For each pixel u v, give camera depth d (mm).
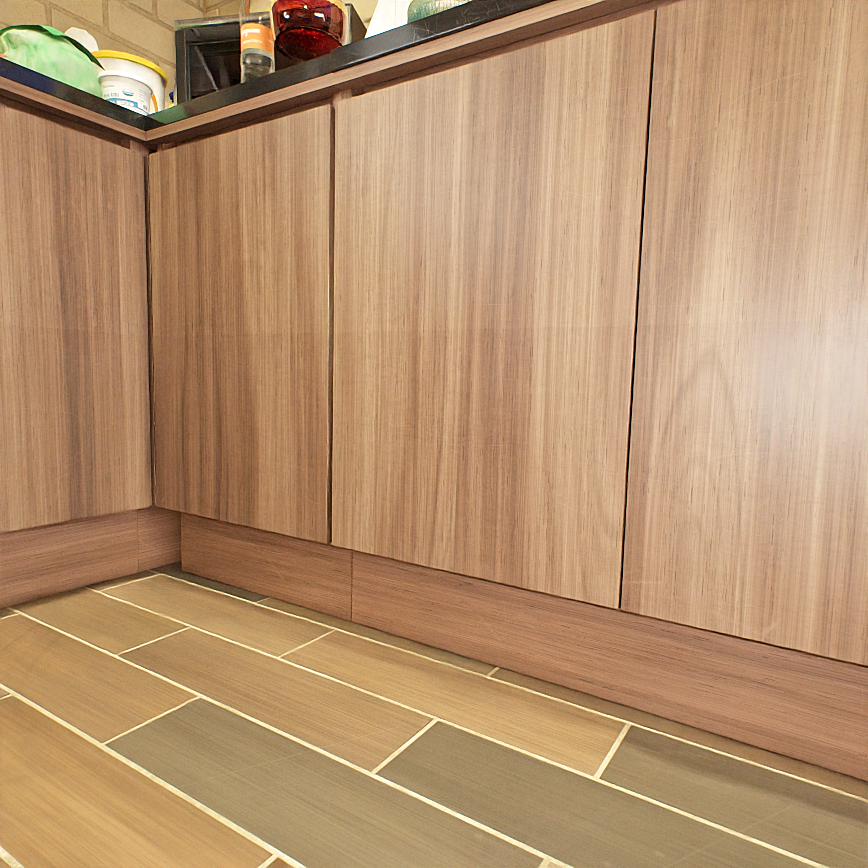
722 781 680
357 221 942
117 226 1171
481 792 650
